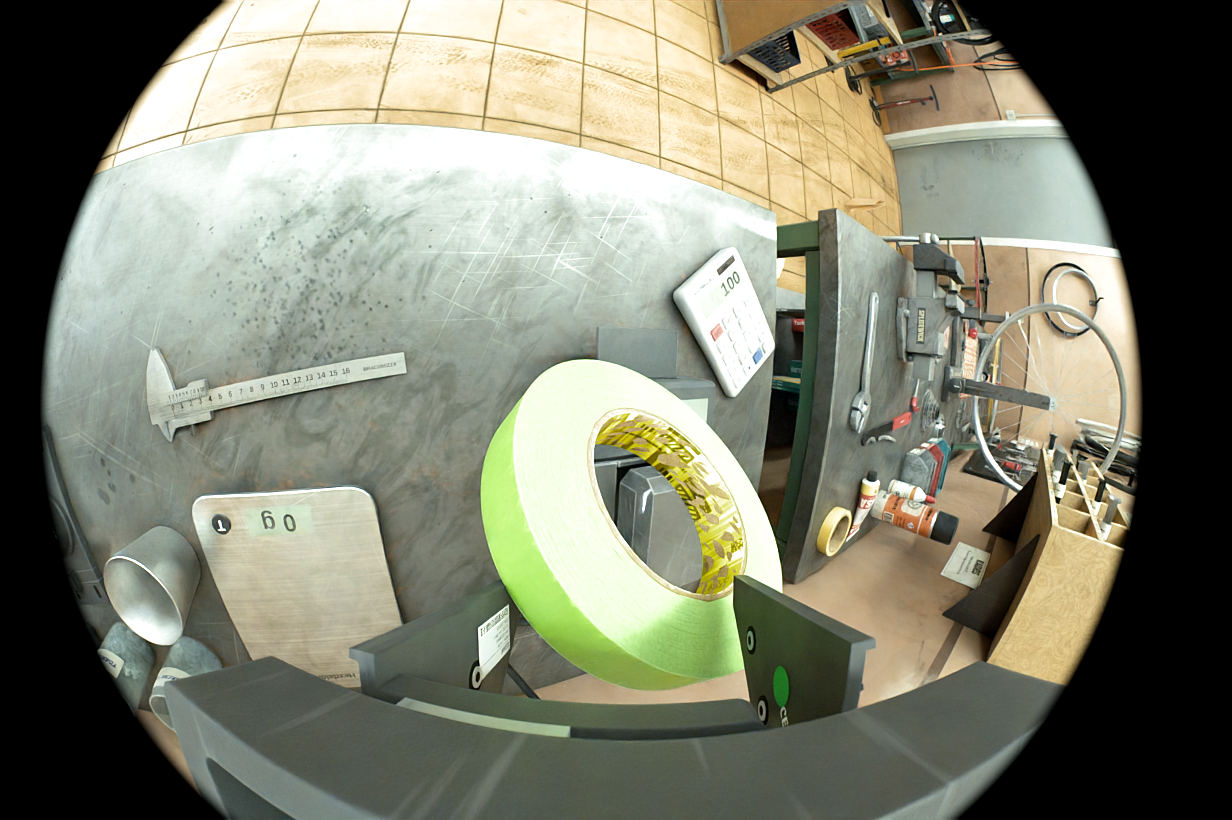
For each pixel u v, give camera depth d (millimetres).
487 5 849
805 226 539
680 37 1212
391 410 280
